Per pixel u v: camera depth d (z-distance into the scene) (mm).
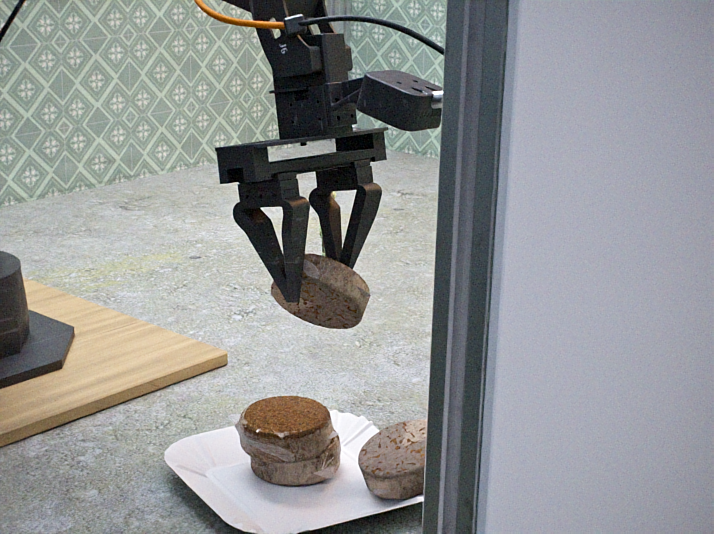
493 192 515
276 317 1331
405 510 941
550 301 555
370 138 948
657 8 571
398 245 1596
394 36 2078
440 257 540
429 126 849
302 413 978
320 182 949
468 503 559
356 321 928
